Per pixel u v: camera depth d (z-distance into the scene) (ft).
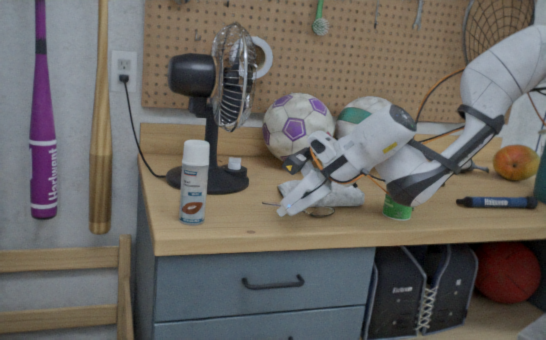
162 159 4.608
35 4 3.943
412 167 3.156
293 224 3.443
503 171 5.167
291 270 3.427
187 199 3.188
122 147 4.722
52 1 4.187
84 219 4.811
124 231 4.971
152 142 4.718
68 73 4.388
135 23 4.438
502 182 5.146
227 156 4.954
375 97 4.815
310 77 5.016
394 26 5.120
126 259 4.915
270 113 4.512
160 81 4.556
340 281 3.585
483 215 4.069
